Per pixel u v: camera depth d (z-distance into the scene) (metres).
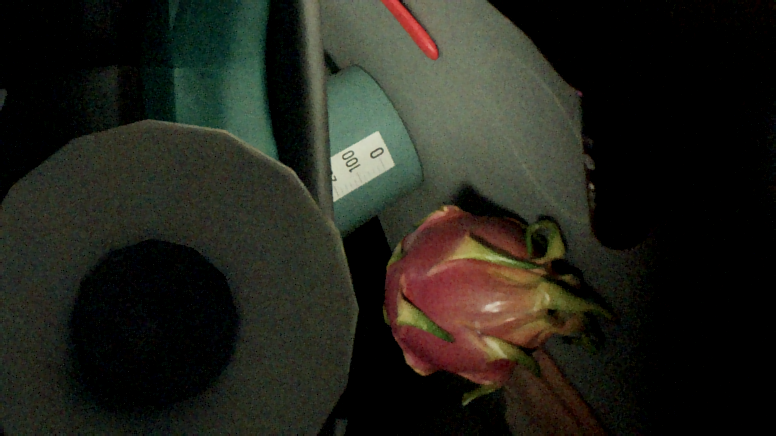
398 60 0.550
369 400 3.230
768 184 0.271
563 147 0.400
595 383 0.501
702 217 0.318
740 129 0.272
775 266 0.275
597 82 0.189
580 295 0.438
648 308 0.395
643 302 0.397
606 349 0.463
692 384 0.386
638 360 0.431
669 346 0.391
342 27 0.620
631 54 0.176
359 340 3.109
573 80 0.195
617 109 0.303
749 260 0.277
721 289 0.327
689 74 0.180
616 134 0.311
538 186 0.448
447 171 0.568
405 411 3.294
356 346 3.117
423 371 0.496
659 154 0.326
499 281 0.444
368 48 0.591
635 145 0.315
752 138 0.268
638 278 0.391
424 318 0.463
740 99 0.265
